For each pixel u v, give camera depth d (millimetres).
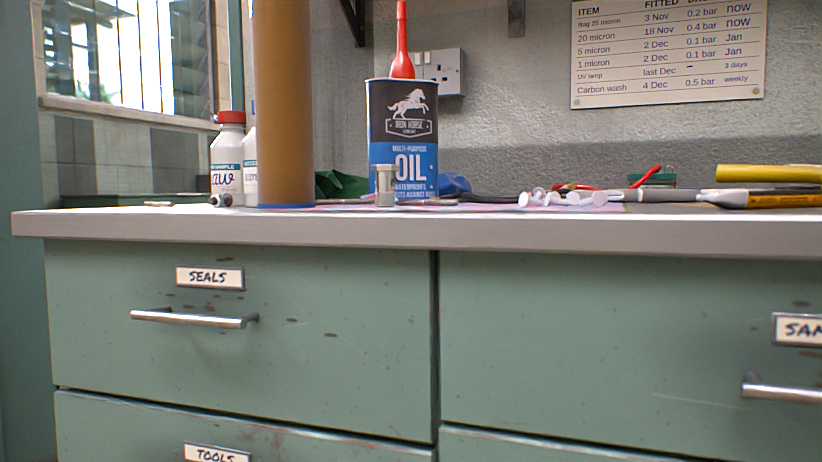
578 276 431
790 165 579
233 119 749
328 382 517
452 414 477
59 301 633
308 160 580
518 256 446
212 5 3018
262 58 557
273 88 556
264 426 549
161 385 589
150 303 585
